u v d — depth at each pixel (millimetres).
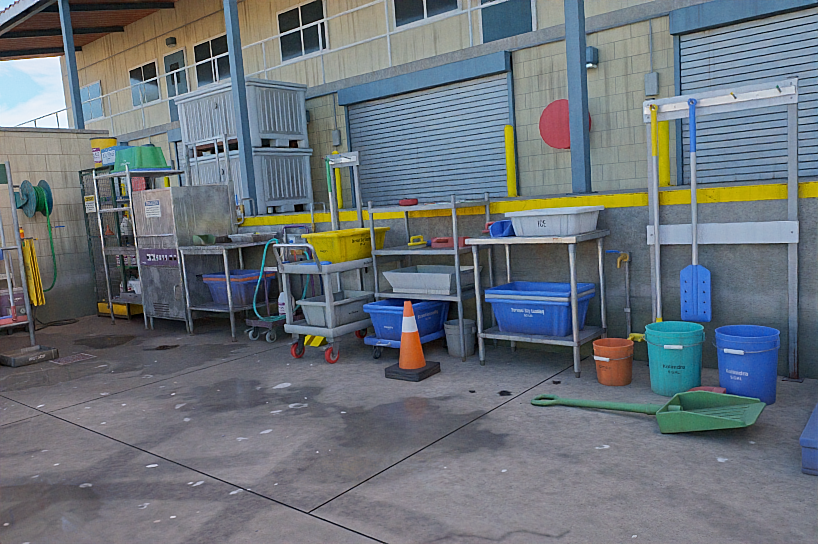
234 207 6685
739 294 3788
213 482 2820
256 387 4282
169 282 6377
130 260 7498
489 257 4778
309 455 3045
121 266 7428
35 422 3877
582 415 3306
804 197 3507
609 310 4315
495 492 2529
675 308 4035
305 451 3099
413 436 3189
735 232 3686
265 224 6518
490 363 4447
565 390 3733
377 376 4331
